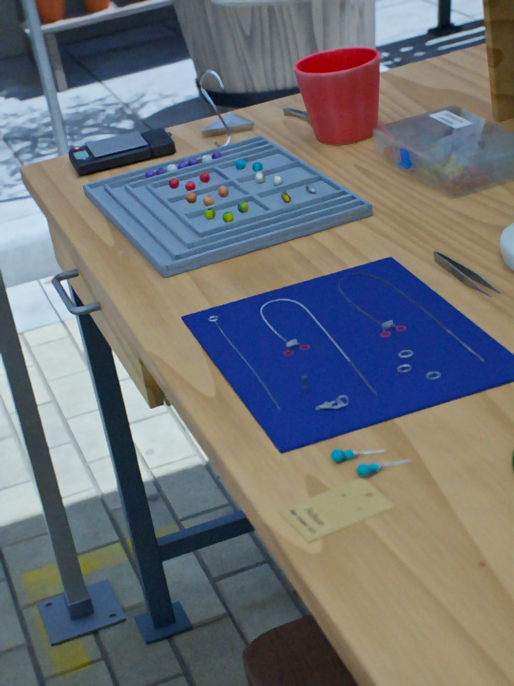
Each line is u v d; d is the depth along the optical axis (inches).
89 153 72.30
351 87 67.27
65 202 68.17
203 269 57.64
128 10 185.87
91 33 212.17
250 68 152.71
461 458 41.29
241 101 155.02
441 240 56.20
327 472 41.81
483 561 36.63
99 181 68.52
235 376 48.19
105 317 63.08
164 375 49.48
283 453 43.23
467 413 43.57
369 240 57.46
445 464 41.14
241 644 83.37
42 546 96.61
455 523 38.37
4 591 92.55
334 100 67.58
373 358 47.69
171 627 85.54
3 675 84.59
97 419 112.05
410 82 76.59
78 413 113.56
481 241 55.44
